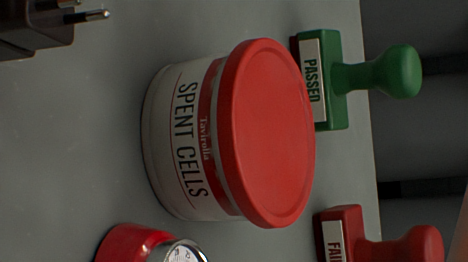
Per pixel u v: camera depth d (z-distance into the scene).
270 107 0.649
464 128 2.778
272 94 0.653
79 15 0.483
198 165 0.624
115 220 0.613
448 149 2.808
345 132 0.875
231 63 0.622
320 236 0.817
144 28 0.649
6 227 0.538
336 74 0.797
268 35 0.777
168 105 0.632
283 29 0.797
